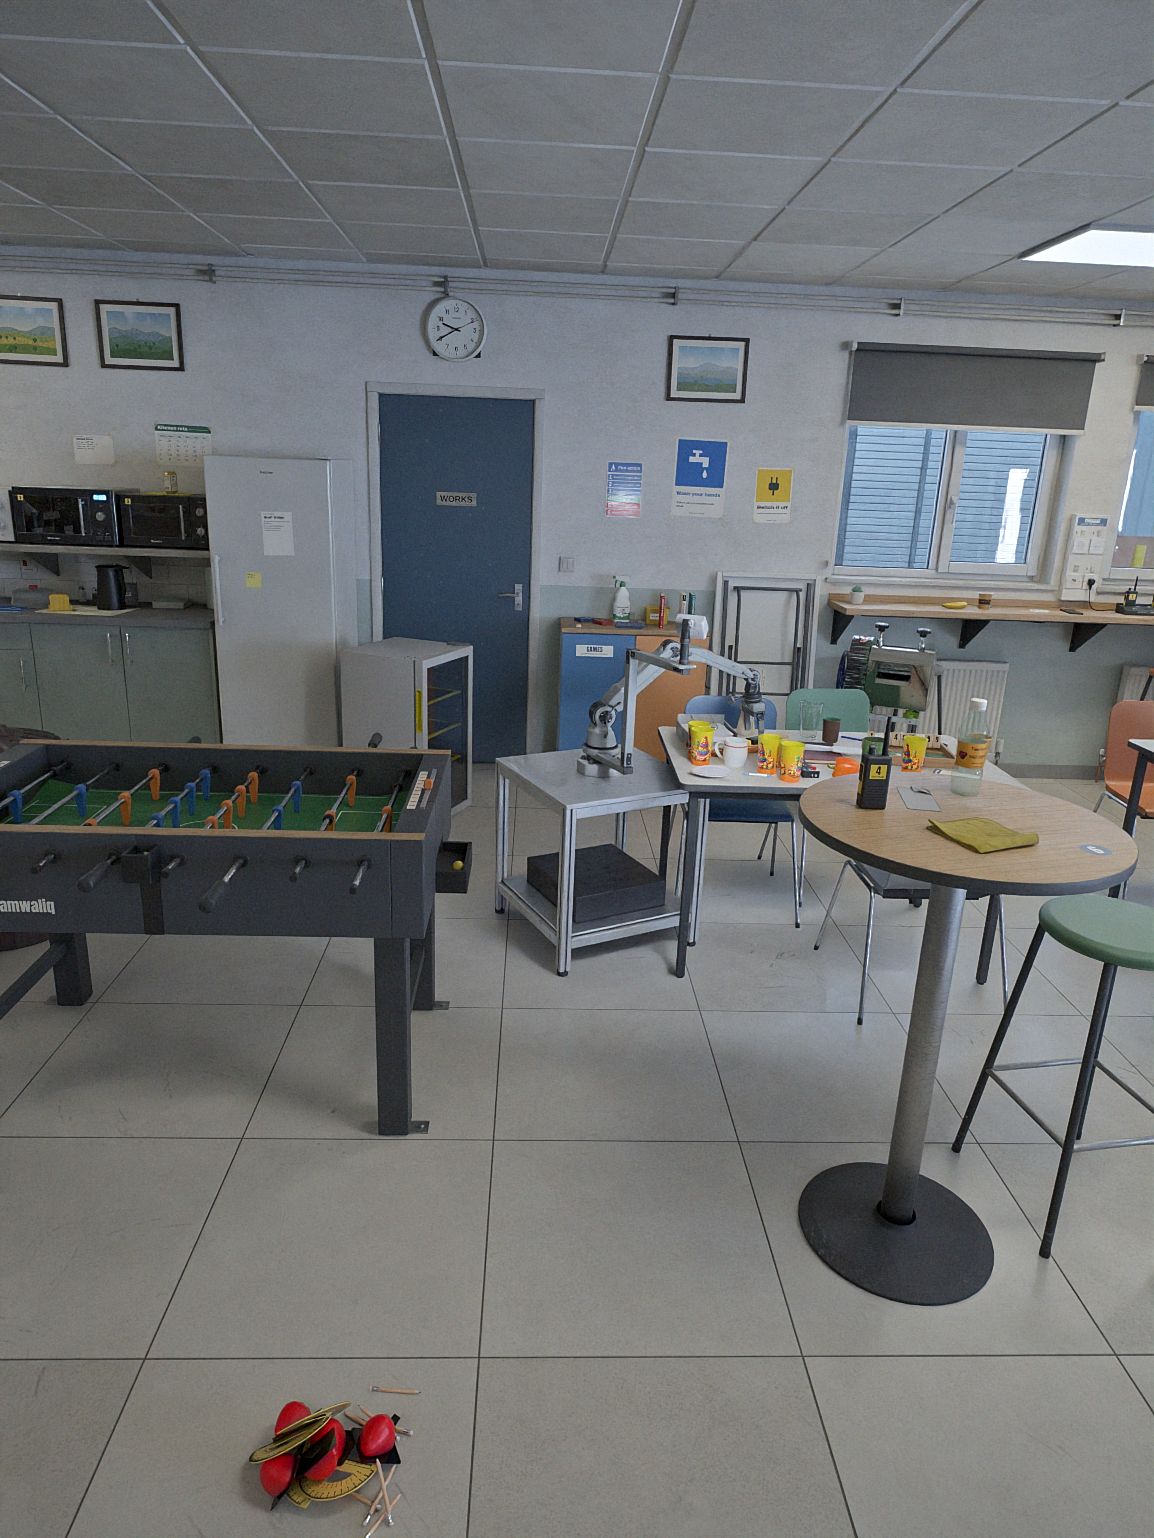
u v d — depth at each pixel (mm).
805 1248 2261
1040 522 5645
